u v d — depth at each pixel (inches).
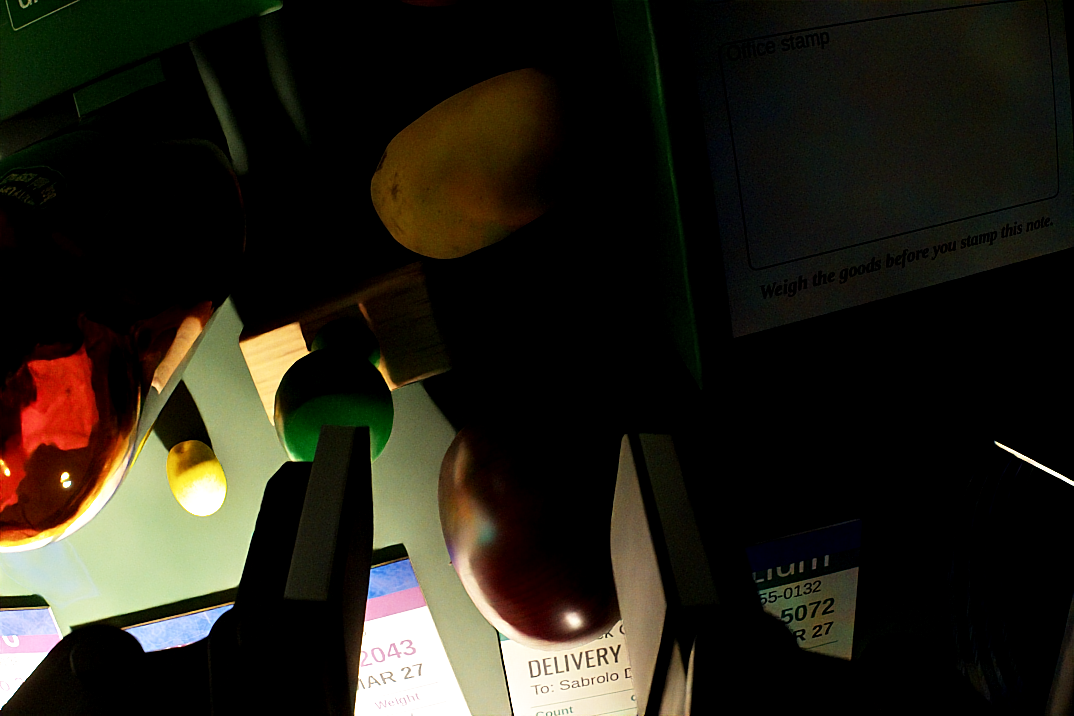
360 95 10.83
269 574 4.27
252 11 9.72
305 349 11.03
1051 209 12.09
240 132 10.80
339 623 4.01
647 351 12.40
